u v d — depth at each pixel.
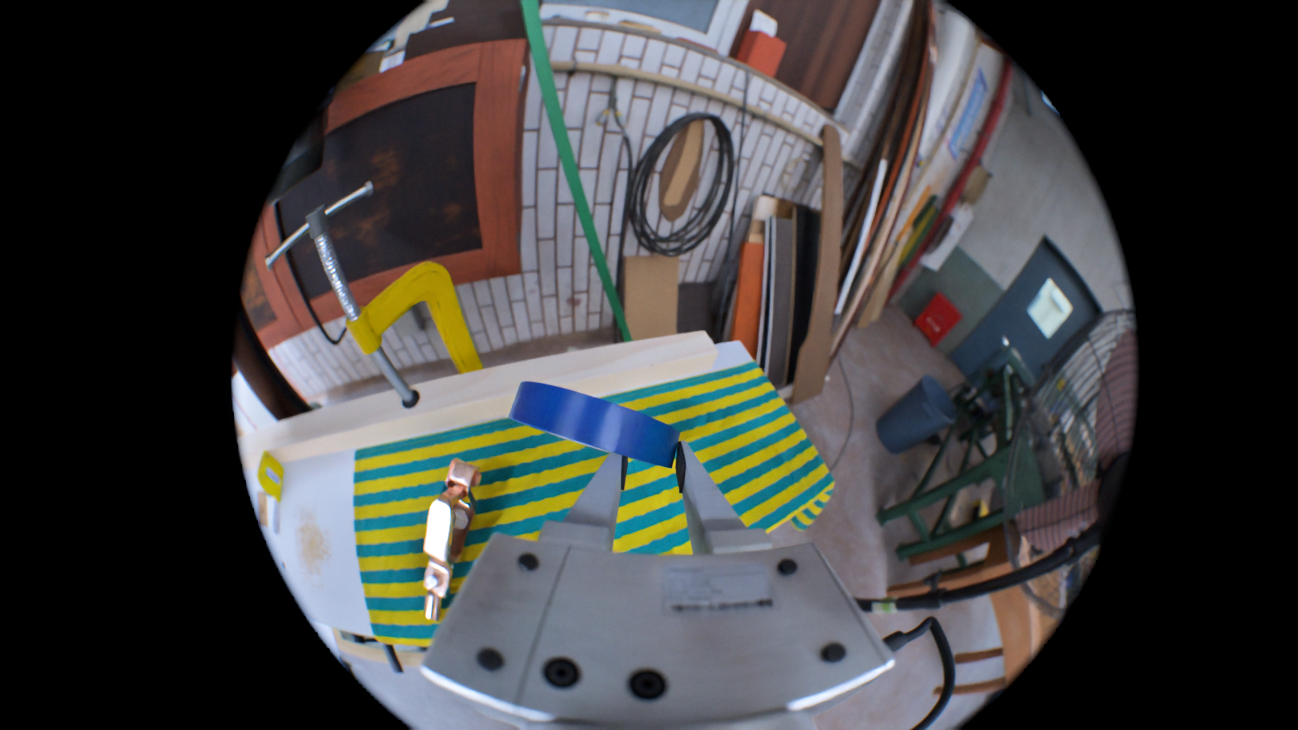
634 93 0.565
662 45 0.448
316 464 0.127
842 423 1.360
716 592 0.060
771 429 0.366
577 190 0.457
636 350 0.345
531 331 1.132
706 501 0.119
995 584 0.183
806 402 1.389
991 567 0.379
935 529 0.828
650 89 0.569
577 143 0.633
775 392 0.408
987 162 1.304
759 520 0.277
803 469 0.335
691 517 0.125
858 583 0.800
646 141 0.718
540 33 0.176
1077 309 0.882
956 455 1.472
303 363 0.442
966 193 1.337
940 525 0.829
